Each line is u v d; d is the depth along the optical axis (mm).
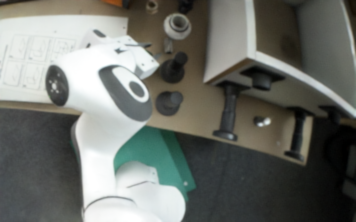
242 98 540
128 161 851
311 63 370
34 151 1364
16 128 1361
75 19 605
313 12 257
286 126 508
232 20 331
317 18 250
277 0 383
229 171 1073
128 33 591
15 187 1461
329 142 774
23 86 702
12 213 1517
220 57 424
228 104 497
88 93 321
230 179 1080
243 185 1063
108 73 316
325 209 881
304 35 362
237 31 316
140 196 504
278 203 1009
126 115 320
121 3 539
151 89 617
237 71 378
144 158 831
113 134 361
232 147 1040
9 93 723
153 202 487
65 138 1292
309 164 888
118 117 327
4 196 1502
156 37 572
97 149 406
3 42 683
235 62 341
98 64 332
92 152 410
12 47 680
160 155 812
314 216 925
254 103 530
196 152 1106
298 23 372
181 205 480
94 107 331
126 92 310
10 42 677
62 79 313
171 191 493
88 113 346
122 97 312
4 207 1524
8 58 693
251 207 1071
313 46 331
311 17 281
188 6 469
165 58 581
